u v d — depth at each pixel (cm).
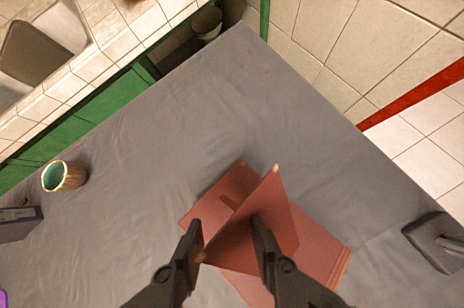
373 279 18.3
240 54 30.4
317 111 24.4
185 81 31.9
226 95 28.9
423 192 19.2
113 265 26.0
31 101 38.1
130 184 29.0
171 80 32.8
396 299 17.5
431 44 29.1
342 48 43.5
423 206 18.9
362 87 45.2
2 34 50.8
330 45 45.9
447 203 82.5
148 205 27.1
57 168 29.4
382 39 34.8
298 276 6.3
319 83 58.3
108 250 26.8
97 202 29.7
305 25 49.0
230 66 30.2
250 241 11.4
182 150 28.2
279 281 6.1
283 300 5.4
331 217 20.7
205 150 27.2
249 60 29.6
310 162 22.9
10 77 54.7
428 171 87.5
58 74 38.2
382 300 17.7
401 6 29.6
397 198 19.6
